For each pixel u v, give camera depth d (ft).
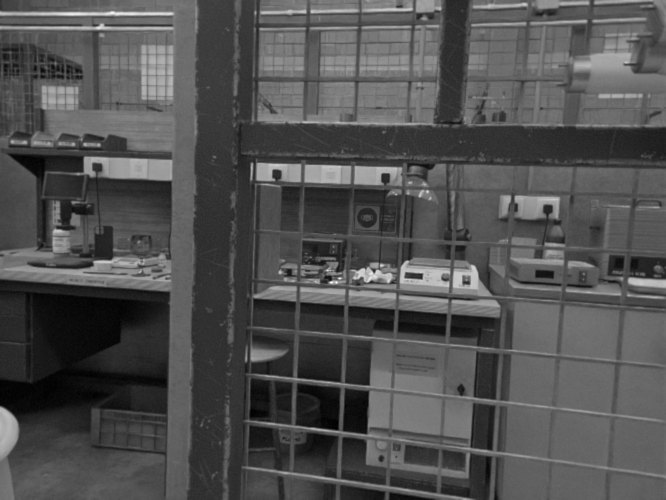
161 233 8.297
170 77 8.273
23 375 6.385
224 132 1.416
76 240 8.578
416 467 5.946
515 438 5.594
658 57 0.941
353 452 6.333
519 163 1.311
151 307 8.545
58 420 8.049
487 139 1.310
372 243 7.698
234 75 1.397
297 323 1.682
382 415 5.919
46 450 7.132
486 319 5.245
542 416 5.524
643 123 1.452
